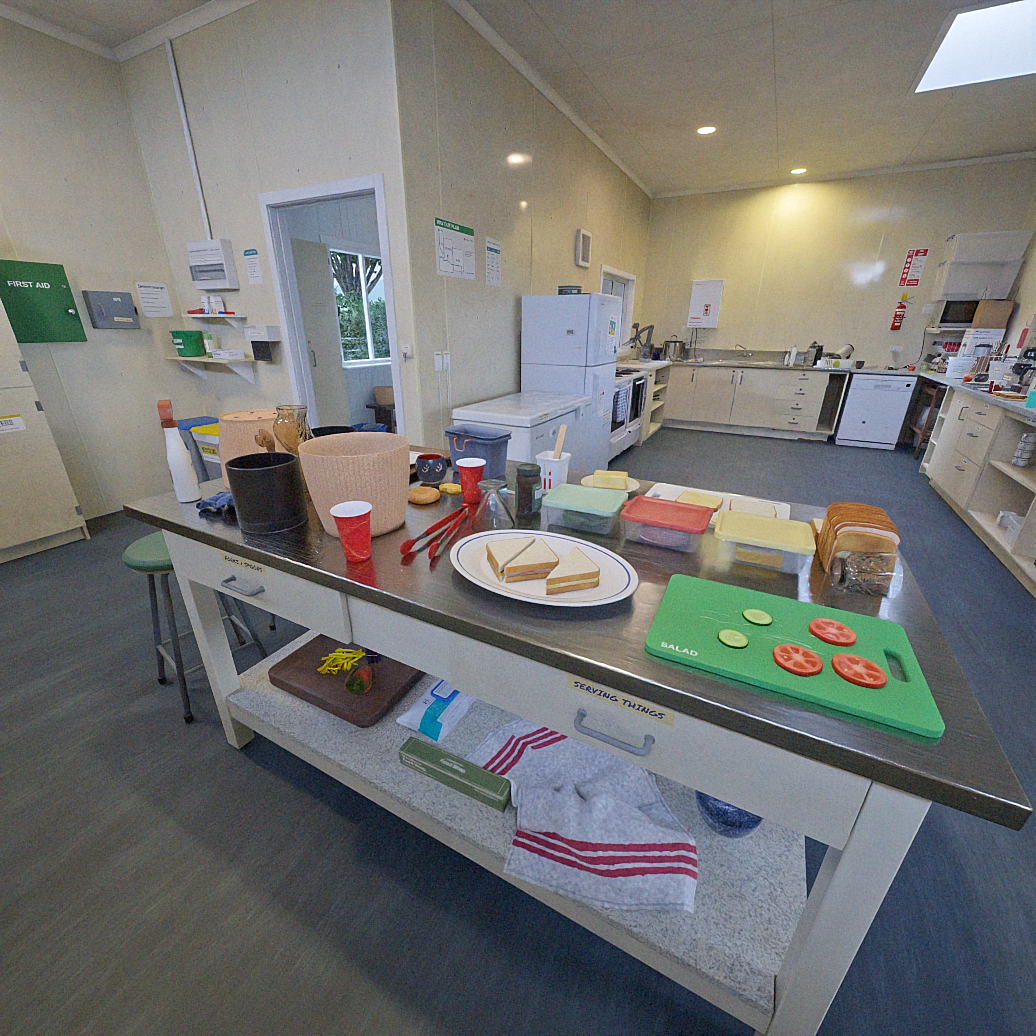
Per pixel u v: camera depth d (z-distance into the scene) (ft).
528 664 2.571
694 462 16.364
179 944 3.583
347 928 3.688
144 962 3.481
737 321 20.825
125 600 7.979
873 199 17.498
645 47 9.775
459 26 8.585
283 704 4.806
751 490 13.624
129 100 10.484
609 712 2.415
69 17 8.984
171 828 4.402
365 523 3.047
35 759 5.079
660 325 22.344
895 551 2.842
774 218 19.031
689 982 2.963
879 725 1.882
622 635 2.413
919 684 2.045
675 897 3.047
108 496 11.515
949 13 8.556
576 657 2.260
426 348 9.413
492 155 10.150
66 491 9.657
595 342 11.598
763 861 3.436
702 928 3.051
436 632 2.942
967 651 6.919
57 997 3.297
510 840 3.560
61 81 9.531
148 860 4.139
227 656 4.840
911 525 11.315
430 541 3.433
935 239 17.091
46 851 4.201
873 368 18.346
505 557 2.920
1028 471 9.899
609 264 17.667
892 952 3.577
